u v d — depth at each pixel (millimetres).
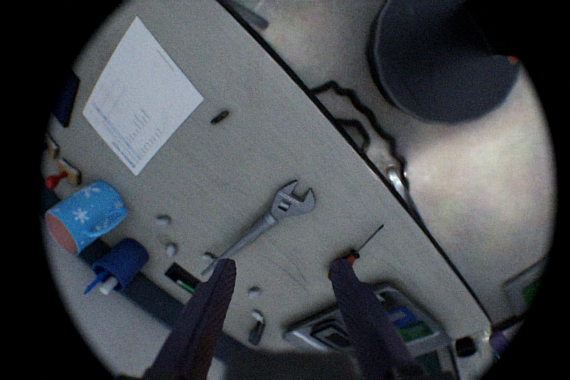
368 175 317
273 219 352
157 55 281
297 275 440
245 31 255
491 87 741
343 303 139
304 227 380
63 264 427
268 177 345
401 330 468
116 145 364
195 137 333
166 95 307
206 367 95
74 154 394
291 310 500
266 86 282
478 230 1304
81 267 458
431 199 1264
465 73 740
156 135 341
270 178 346
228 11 247
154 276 536
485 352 877
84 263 455
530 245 1285
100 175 406
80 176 417
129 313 486
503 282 1466
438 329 412
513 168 1090
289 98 285
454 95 784
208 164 352
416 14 684
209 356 99
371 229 360
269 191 357
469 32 672
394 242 364
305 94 280
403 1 672
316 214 363
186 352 82
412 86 799
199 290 123
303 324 486
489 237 1314
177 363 77
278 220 359
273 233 398
